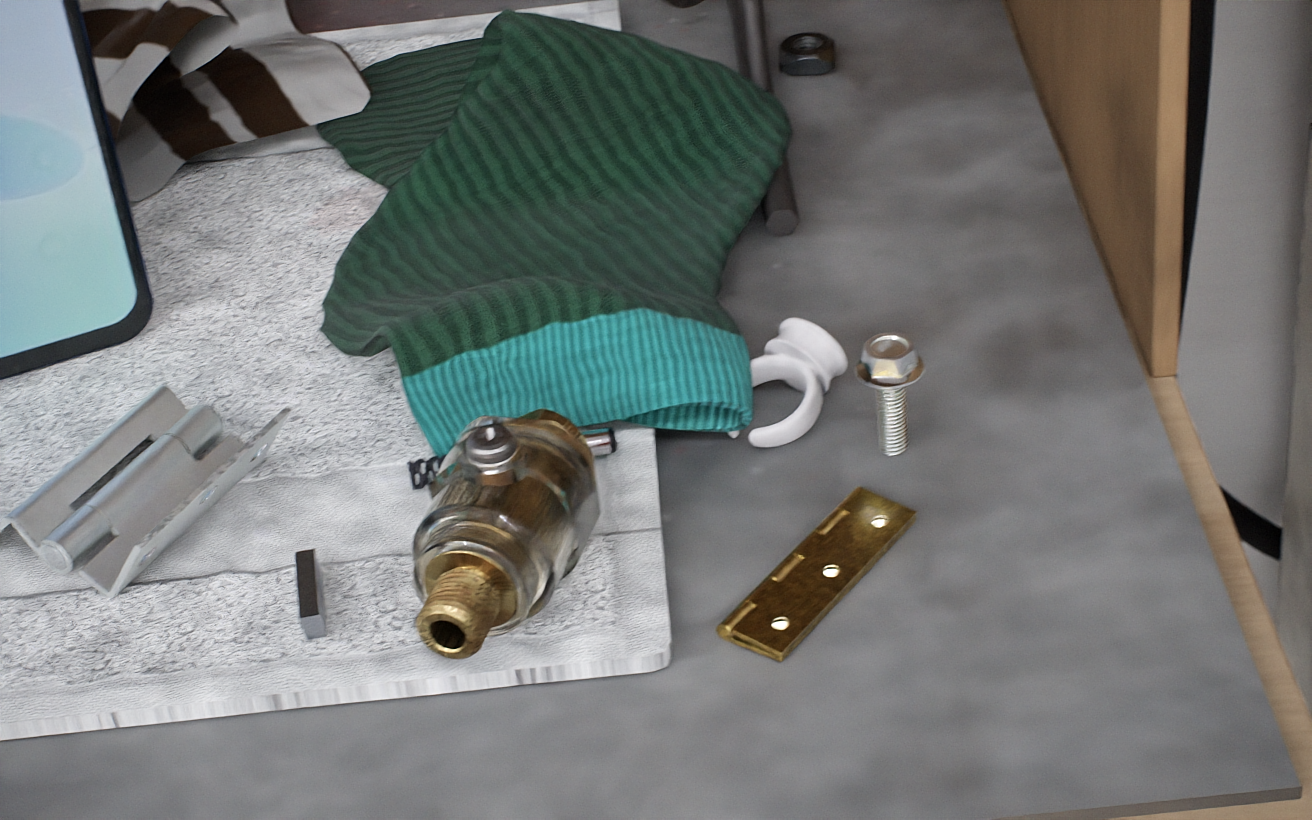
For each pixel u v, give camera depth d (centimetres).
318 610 46.5
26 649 48.1
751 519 49.9
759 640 46.3
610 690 46.1
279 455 52.7
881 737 44.3
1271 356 108.1
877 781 43.4
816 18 68.3
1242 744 43.2
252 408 54.3
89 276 55.6
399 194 59.8
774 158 59.7
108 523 49.9
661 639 46.4
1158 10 48.2
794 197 60.4
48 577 50.0
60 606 49.1
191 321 57.6
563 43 58.0
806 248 58.4
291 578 49.1
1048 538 48.5
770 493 50.6
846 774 43.6
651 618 47.0
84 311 56.0
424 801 44.1
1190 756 43.1
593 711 45.6
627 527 49.4
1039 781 43.0
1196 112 80.8
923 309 55.7
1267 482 112.1
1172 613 46.3
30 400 55.5
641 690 46.0
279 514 50.9
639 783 43.9
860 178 60.8
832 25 67.9
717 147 60.0
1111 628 46.1
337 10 71.9
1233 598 46.9
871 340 50.1
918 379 53.4
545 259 57.5
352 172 62.8
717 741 44.6
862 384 53.5
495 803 43.9
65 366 56.5
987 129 62.2
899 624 46.8
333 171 62.9
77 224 54.8
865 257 57.8
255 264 59.4
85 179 54.4
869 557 48.1
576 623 47.1
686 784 43.8
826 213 59.6
